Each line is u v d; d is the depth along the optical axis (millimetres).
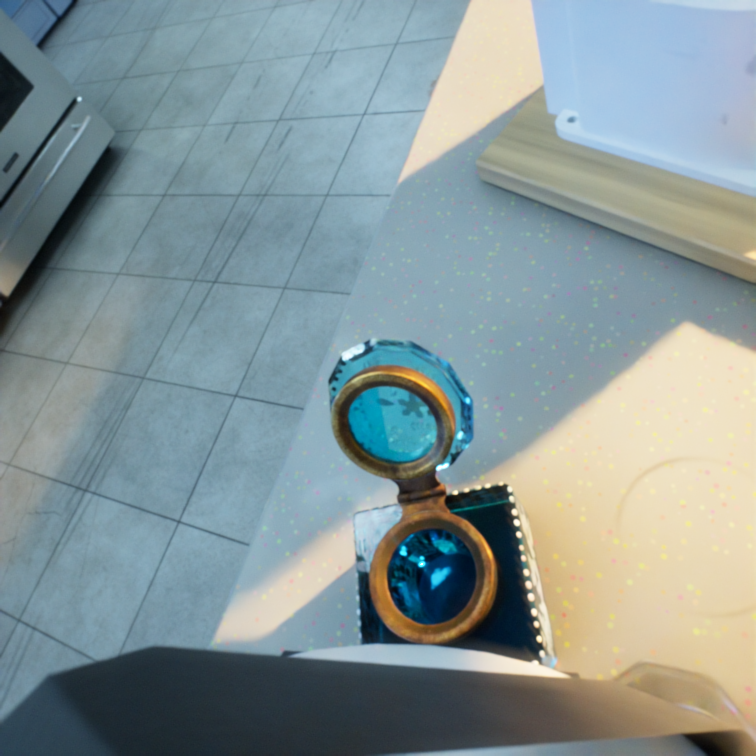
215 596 1284
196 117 2216
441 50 1891
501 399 256
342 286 1570
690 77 222
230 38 2410
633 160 272
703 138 241
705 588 199
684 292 250
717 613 194
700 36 206
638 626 201
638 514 217
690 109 233
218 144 2081
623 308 256
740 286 243
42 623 1407
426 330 286
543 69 283
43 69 1981
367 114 1870
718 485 212
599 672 198
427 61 1890
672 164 259
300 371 1487
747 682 183
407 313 295
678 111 238
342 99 1952
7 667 1384
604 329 255
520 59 353
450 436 187
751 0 192
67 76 2795
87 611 1379
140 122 2346
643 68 232
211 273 1776
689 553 205
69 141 2098
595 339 254
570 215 288
